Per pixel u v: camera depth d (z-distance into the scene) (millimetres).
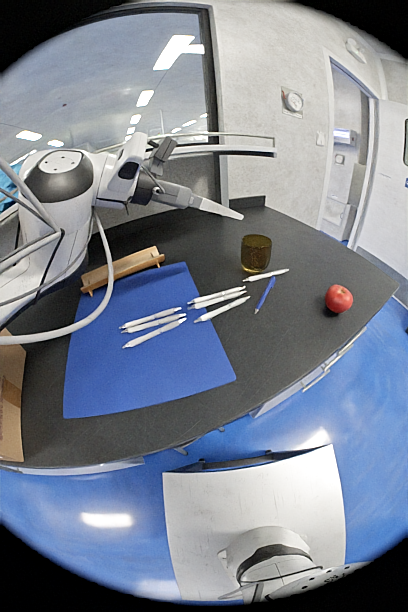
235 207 885
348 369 1050
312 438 775
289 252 561
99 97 1739
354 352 1136
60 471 391
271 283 441
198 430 229
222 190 739
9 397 191
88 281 462
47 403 236
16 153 2066
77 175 129
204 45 276
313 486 223
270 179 869
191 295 434
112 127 4419
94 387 272
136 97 2367
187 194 246
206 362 309
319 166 917
